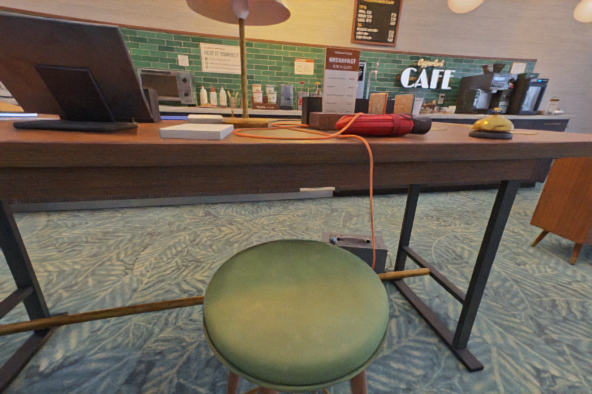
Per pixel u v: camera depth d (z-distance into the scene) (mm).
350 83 773
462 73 3273
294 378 343
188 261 1629
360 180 646
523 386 982
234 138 493
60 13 2271
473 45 3194
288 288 442
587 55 3604
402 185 2935
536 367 1055
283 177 597
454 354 1080
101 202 2346
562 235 1761
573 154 640
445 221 2348
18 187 488
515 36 3280
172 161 438
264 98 2491
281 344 353
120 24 2362
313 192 2793
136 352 1042
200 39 2530
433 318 1230
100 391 910
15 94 533
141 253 1698
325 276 477
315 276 475
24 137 401
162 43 2474
